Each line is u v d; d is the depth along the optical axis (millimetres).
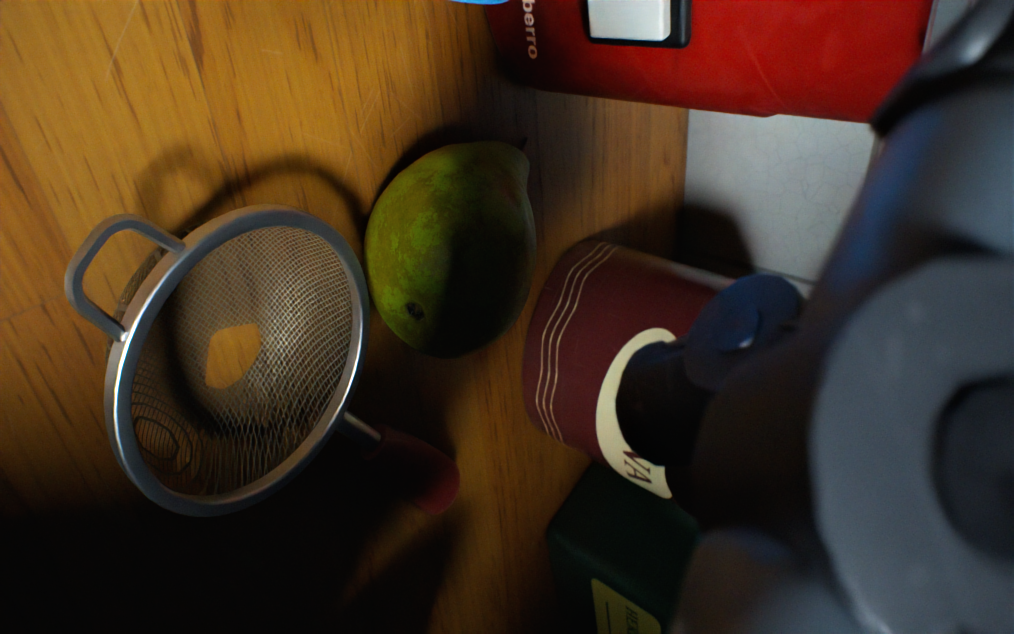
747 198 394
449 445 278
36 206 137
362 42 192
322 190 193
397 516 261
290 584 222
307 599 231
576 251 315
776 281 73
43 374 145
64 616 163
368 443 205
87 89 139
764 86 184
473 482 301
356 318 184
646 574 340
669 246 422
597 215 334
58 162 138
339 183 198
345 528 238
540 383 303
